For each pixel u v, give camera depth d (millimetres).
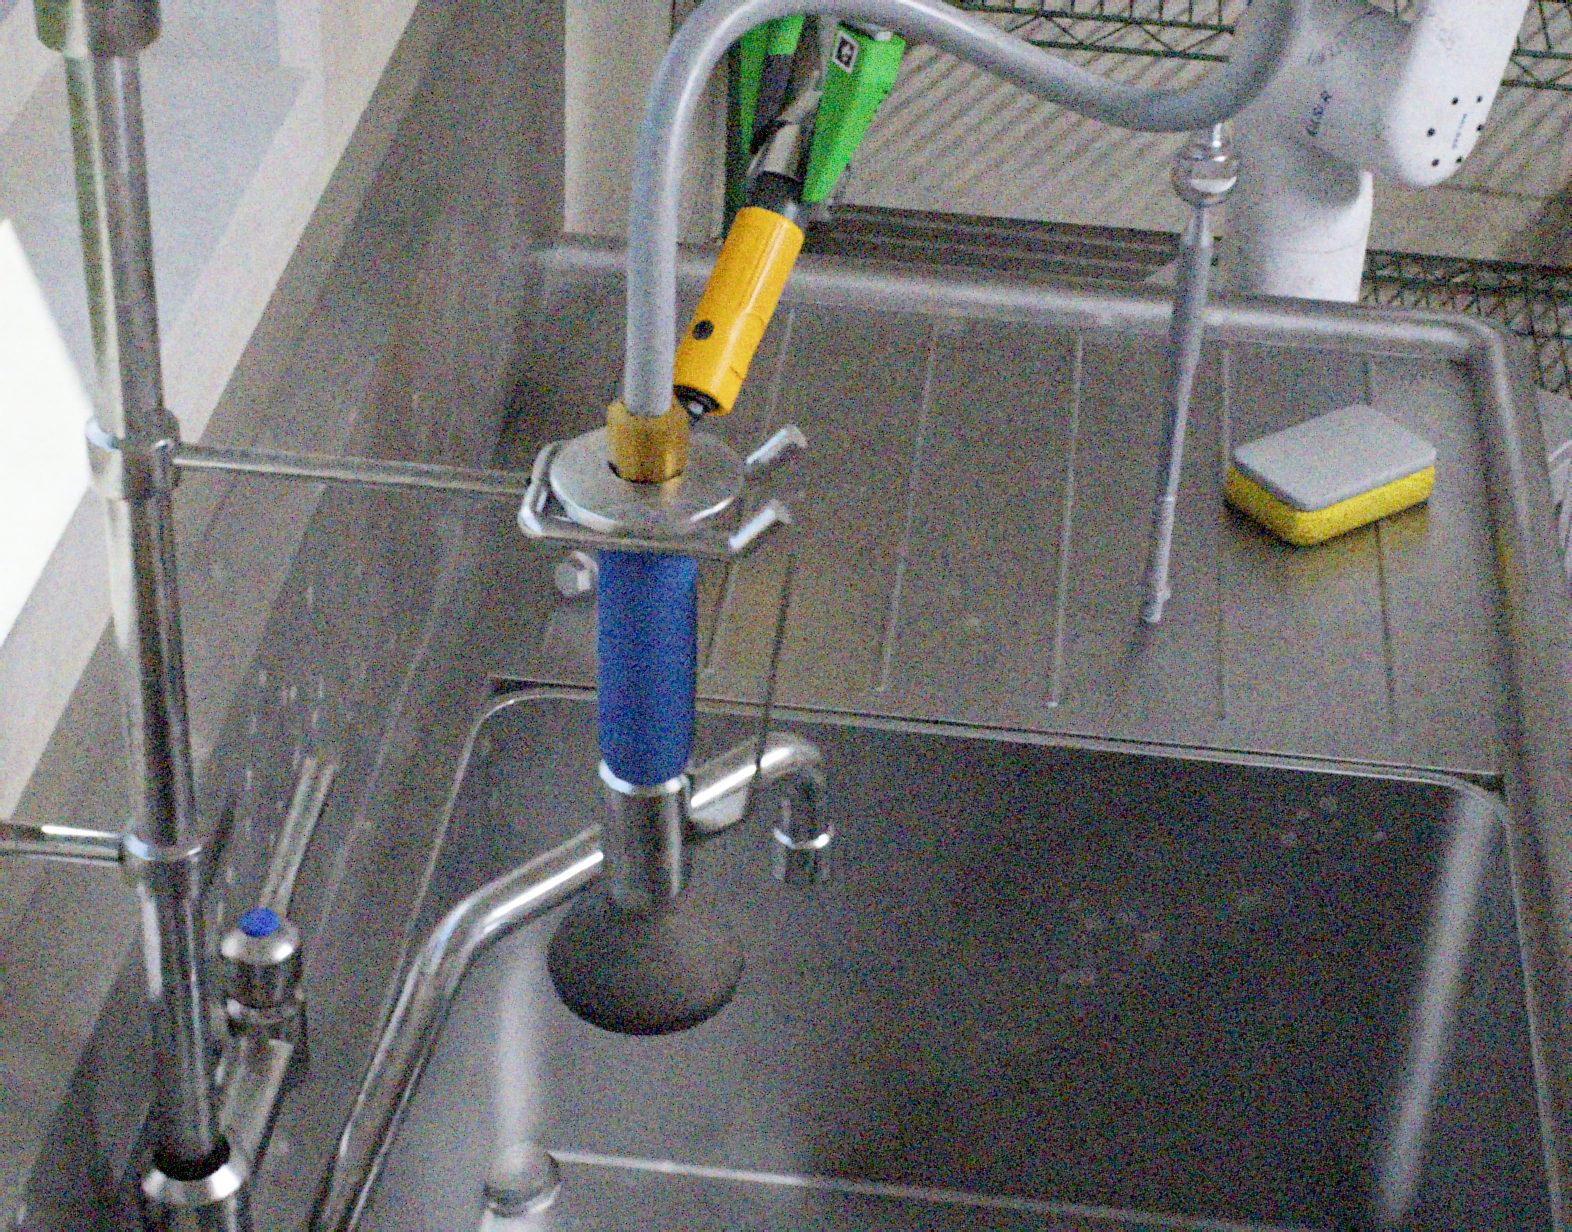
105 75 911
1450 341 2021
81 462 1183
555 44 1971
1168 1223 1836
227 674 1307
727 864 1737
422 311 1624
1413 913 1705
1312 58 2060
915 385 1971
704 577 1789
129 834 1068
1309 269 2144
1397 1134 1781
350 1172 1207
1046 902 1728
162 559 1004
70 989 1139
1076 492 1878
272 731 1376
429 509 1695
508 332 1897
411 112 1683
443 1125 1665
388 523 1588
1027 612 1774
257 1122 1204
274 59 1464
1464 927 1688
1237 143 2133
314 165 1556
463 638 1731
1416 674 1741
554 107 1991
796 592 1781
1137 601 1788
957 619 1766
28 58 1422
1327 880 1701
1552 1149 1437
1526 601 1769
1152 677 1728
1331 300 2040
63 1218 1123
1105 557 1823
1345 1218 1826
